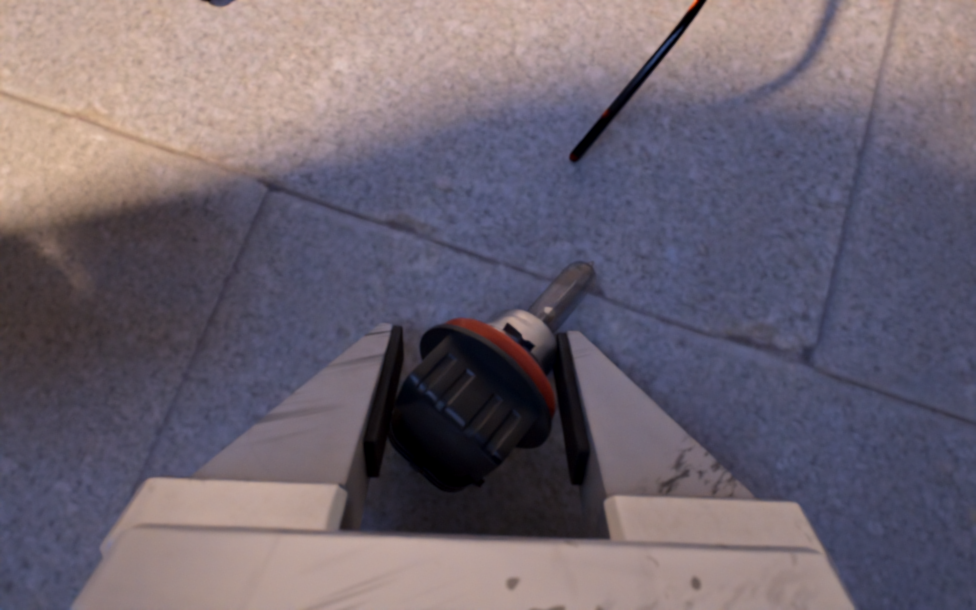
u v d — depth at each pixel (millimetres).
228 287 128
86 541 117
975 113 137
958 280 129
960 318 127
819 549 66
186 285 128
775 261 129
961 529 118
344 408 87
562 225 131
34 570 116
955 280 129
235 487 69
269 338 126
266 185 133
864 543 117
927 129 136
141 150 135
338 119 137
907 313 127
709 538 66
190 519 65
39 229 131
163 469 120
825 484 119
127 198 133
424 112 137
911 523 118
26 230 131
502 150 135
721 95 138
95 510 118
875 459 120
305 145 135
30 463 120
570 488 119
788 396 123
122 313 127
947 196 133
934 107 137
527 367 92
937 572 116
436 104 138
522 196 133
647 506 70
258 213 132
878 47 141
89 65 140
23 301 128
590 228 131
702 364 125
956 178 134
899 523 118
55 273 129
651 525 67
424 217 132
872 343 126
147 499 67
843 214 132
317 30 142
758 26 142
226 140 136
